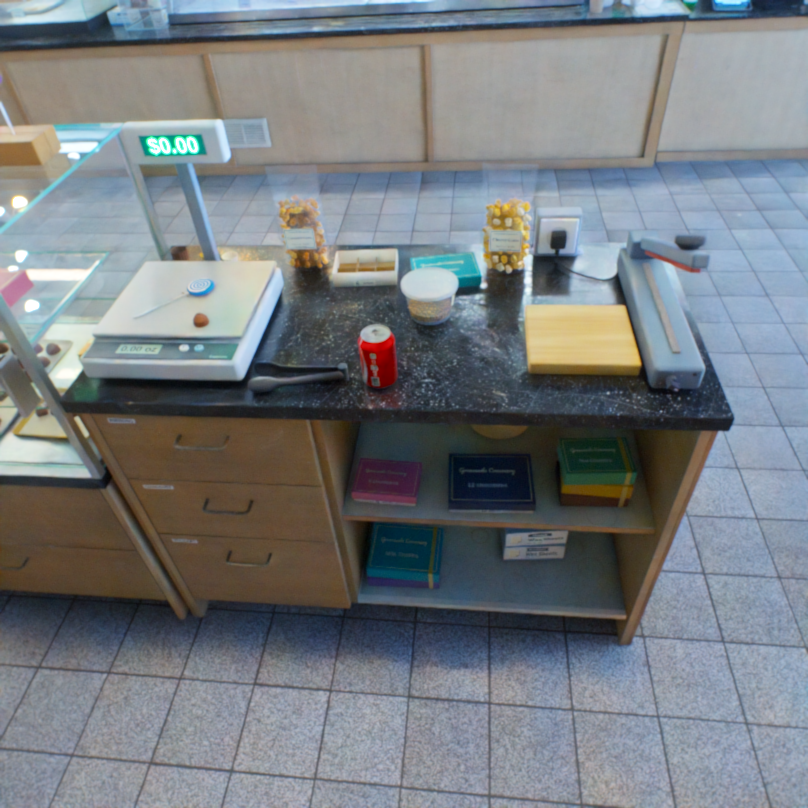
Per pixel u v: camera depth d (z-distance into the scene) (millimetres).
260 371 1216
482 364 1201
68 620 1808
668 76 3445
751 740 1472
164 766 1509
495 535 1790
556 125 3699
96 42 3594
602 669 1612
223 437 1242
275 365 1198
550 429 1590
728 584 1763
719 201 3422
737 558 1822
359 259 1494
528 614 1735
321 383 1189
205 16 3655
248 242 3412
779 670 1583
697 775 1424
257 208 3712
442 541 1707
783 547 1839
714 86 3545
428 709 1566
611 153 3778
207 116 3870
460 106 3680
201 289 1294
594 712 1539
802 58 3408
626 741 1485
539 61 3476
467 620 1733
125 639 1754
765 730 1484
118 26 3838
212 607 1810
